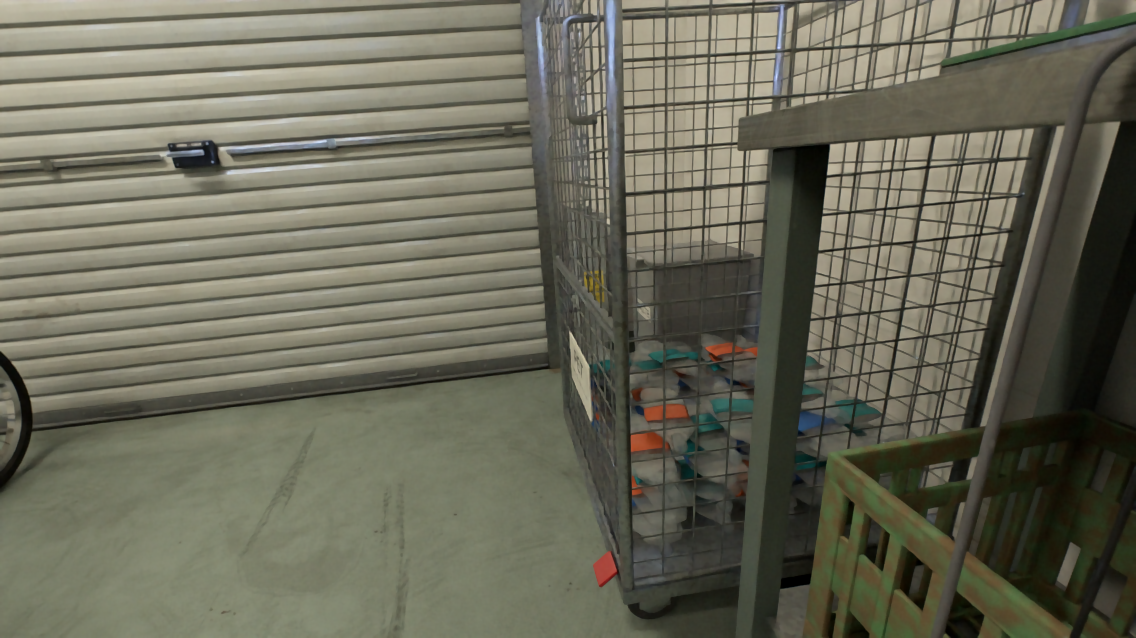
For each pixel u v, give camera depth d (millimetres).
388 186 1724
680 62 1765
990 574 378
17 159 1562
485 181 1758
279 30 1533
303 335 1858
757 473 610
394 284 1844
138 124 1570
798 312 524
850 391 1102
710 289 1404
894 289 947
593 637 856
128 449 1635
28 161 1571
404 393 1888
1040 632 342
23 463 1600
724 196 1590
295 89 1594
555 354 1985
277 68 1575
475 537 1113
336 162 1685
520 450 1442
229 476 1432
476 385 1907
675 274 1373
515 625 891
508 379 1937
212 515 1264
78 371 1800
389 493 1294
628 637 851
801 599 695
